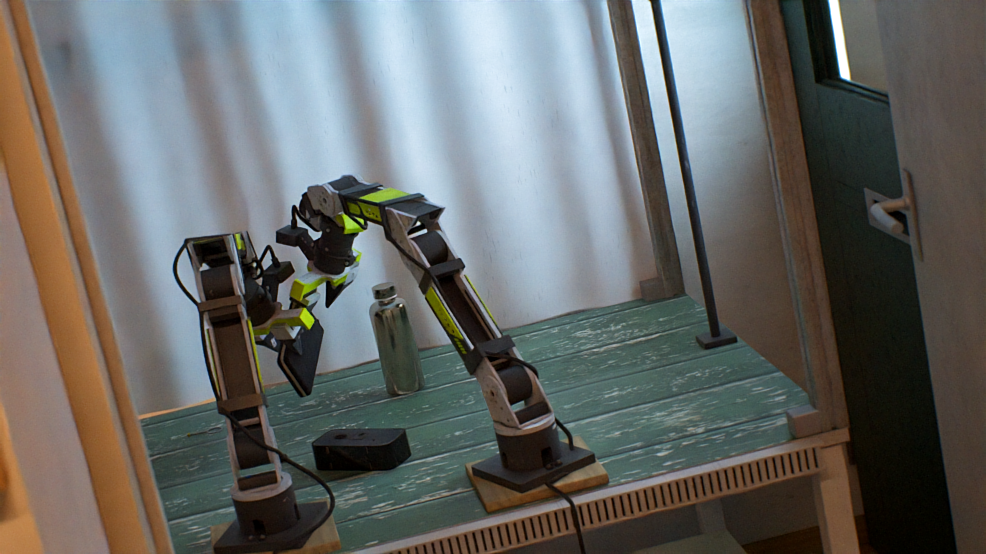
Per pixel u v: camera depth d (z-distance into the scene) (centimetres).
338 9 354.0
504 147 363.9
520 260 369.0
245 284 315.2
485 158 363.5
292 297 319.5
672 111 324.7
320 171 360.1
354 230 316.4
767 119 272.4
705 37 383.1
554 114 363.4
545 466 285.8
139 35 350.3
